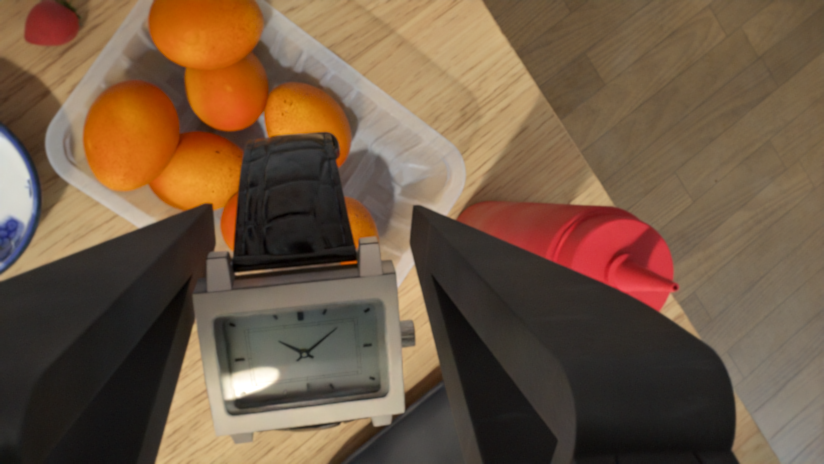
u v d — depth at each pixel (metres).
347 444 0.426
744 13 1.295
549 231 0.287
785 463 1.387
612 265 0.265
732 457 0.078
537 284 0.100
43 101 0.375
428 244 0.134
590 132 1.244
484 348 0.123
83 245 0.385
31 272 0.095
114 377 0.111
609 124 1.251
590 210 0.282
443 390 0.426
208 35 0.315
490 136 0.432
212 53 0.322
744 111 1.310
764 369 1.360
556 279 0.103
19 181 0.365
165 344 0.116
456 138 0.428
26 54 0.372
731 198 1.317
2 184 0.366
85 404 0.081
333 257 0.126
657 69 1.264
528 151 0.439
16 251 0.342
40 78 0.374
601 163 1.253
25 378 0.069
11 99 0.372
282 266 0.125
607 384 0.076
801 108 1.337
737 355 1.344
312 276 0.124
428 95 0.422
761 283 1.345
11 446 0.066
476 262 0.110
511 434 0.112
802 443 1.392
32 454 0.069
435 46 0.421
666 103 1.273
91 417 0.106
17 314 0.082
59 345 0.075
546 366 0.081
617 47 1.244
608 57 1.241
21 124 0.374
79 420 0.105
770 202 1.336
